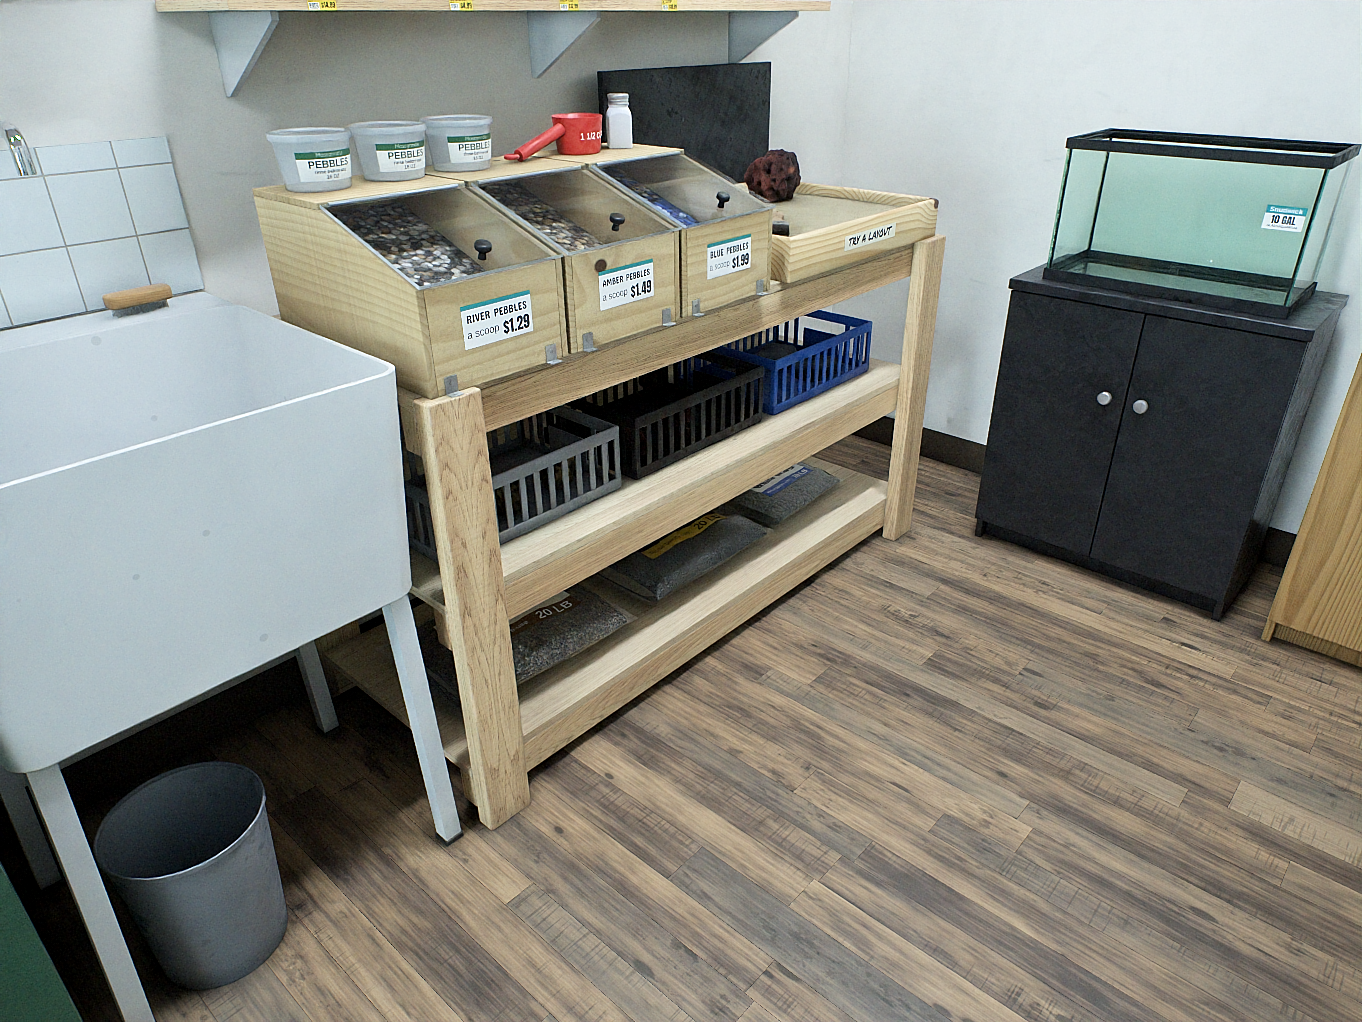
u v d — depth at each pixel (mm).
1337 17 1910
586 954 1400
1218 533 2064
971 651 2062
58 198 1348
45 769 1040
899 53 2555
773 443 1965
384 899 1490
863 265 2011
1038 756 1768
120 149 1386
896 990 1345
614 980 1362
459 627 1408
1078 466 2228
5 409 1279
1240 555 2070
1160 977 1361
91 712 1041
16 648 956
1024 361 2224
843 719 1865
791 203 2227
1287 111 2022
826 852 1568
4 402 1276
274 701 1893
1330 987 1345
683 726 1849
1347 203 2009
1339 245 2045
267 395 1481
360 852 1574
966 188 2565
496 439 1880
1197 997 1333
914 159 2636
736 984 1355
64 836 1081
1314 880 1511
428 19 1686
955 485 2791
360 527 1224
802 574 2246
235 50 1403
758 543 2253
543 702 1734
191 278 1517
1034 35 2308
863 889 1501
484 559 1396
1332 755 1765
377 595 1288
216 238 1532
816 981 1358
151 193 1435
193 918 1271
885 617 2180
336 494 1178
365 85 1638
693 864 1548
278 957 1399
